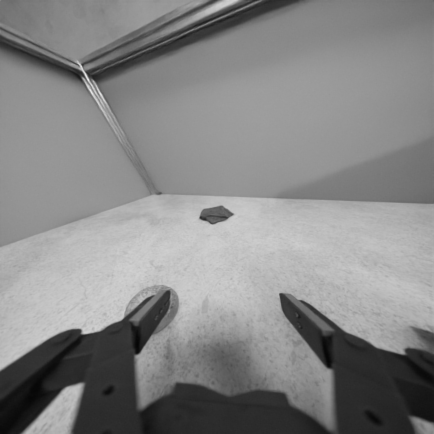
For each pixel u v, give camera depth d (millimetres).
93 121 463
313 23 248
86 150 467
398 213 395
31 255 311
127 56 348
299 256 256
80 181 474
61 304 195
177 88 380
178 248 302
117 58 349
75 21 361
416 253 245
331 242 289
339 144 383
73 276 244
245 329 153
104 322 169
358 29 241
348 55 265
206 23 275
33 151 363
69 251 317
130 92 421
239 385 116
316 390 111
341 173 444
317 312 70
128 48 326
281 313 167
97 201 543
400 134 333
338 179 462
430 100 281
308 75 298
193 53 318
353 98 307
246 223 394
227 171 558
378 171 410
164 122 467
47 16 367
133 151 599
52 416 107
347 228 337
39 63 335
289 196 575
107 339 50
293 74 303
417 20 221
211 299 188
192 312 174
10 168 337
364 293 183
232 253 276
